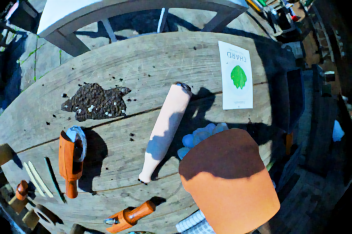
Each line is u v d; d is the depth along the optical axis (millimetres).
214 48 163
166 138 130
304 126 367
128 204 160
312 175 248
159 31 679
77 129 111
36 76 554
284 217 186
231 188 69
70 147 93
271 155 259
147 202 147
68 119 120
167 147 136
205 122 174
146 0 103
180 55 151
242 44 178
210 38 159
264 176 68
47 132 108
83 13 77
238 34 1079
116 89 133
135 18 780
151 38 137
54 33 73
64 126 119
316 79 229
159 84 149
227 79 173
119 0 86
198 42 155
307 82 303
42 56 542
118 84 135
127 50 132
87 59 118
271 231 134
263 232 159
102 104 130
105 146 140
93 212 142
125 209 149
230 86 176
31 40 405
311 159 287
